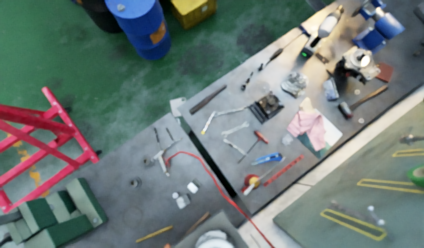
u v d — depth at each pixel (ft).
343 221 1.746
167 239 3.346
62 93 6.651
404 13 4.167
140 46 6.184
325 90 3.829
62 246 2.594
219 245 1.305
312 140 3.658
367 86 3.878
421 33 4.089
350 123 3.742
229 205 3.456
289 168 3.570
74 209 3.363
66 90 6.672
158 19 5.560
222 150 3.624
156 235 3.355
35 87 6.676
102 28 6.978
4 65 6.797
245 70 3.906
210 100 3.788
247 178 3.363
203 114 3.738
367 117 3.767
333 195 2.246
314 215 2.132
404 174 1.795
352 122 3.746
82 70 6.806
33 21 7.105
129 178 3.515
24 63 6.821
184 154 3.603
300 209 2.460
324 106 3.795
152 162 3.538
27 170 6.195
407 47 4.032
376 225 1.300
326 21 3.290
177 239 3.348
